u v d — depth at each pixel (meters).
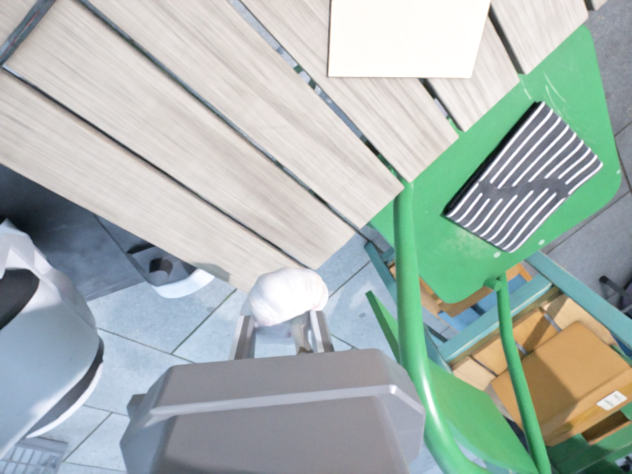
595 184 0.573
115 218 0.278
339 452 0.106
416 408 0.133
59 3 0.200
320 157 0.287
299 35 0.235
